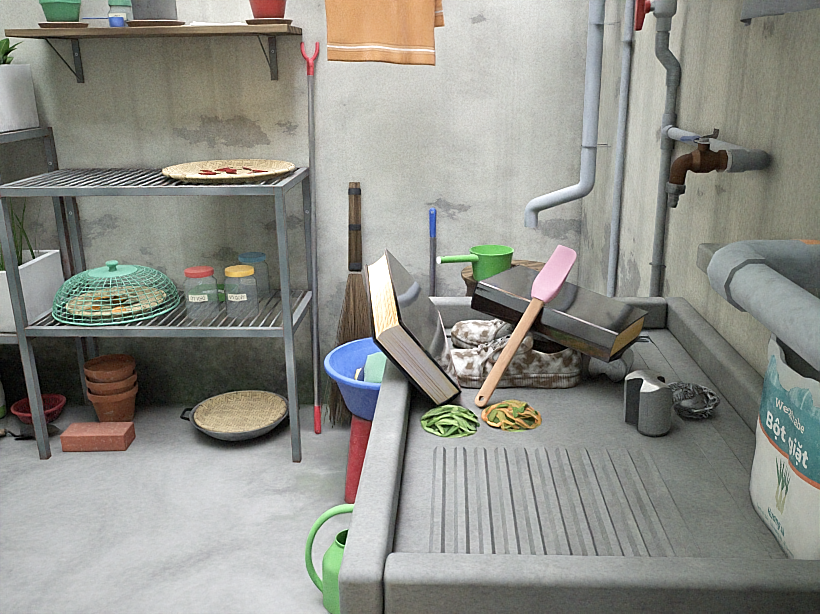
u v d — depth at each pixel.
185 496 2.295
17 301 2.357
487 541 0.806
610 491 0.907
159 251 2.758
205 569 1.960
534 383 1.195
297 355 2.856
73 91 2.599
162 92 2.586
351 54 2.222
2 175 2.700
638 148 1.840
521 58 2.499
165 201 2.700
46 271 2.643
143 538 2.093
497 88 2.531
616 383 1.213
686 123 1.464
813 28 0.950
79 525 2.157
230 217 2.707
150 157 2.655
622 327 1.140
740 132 1.190
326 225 2.699
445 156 2.607
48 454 2.528
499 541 0.816
